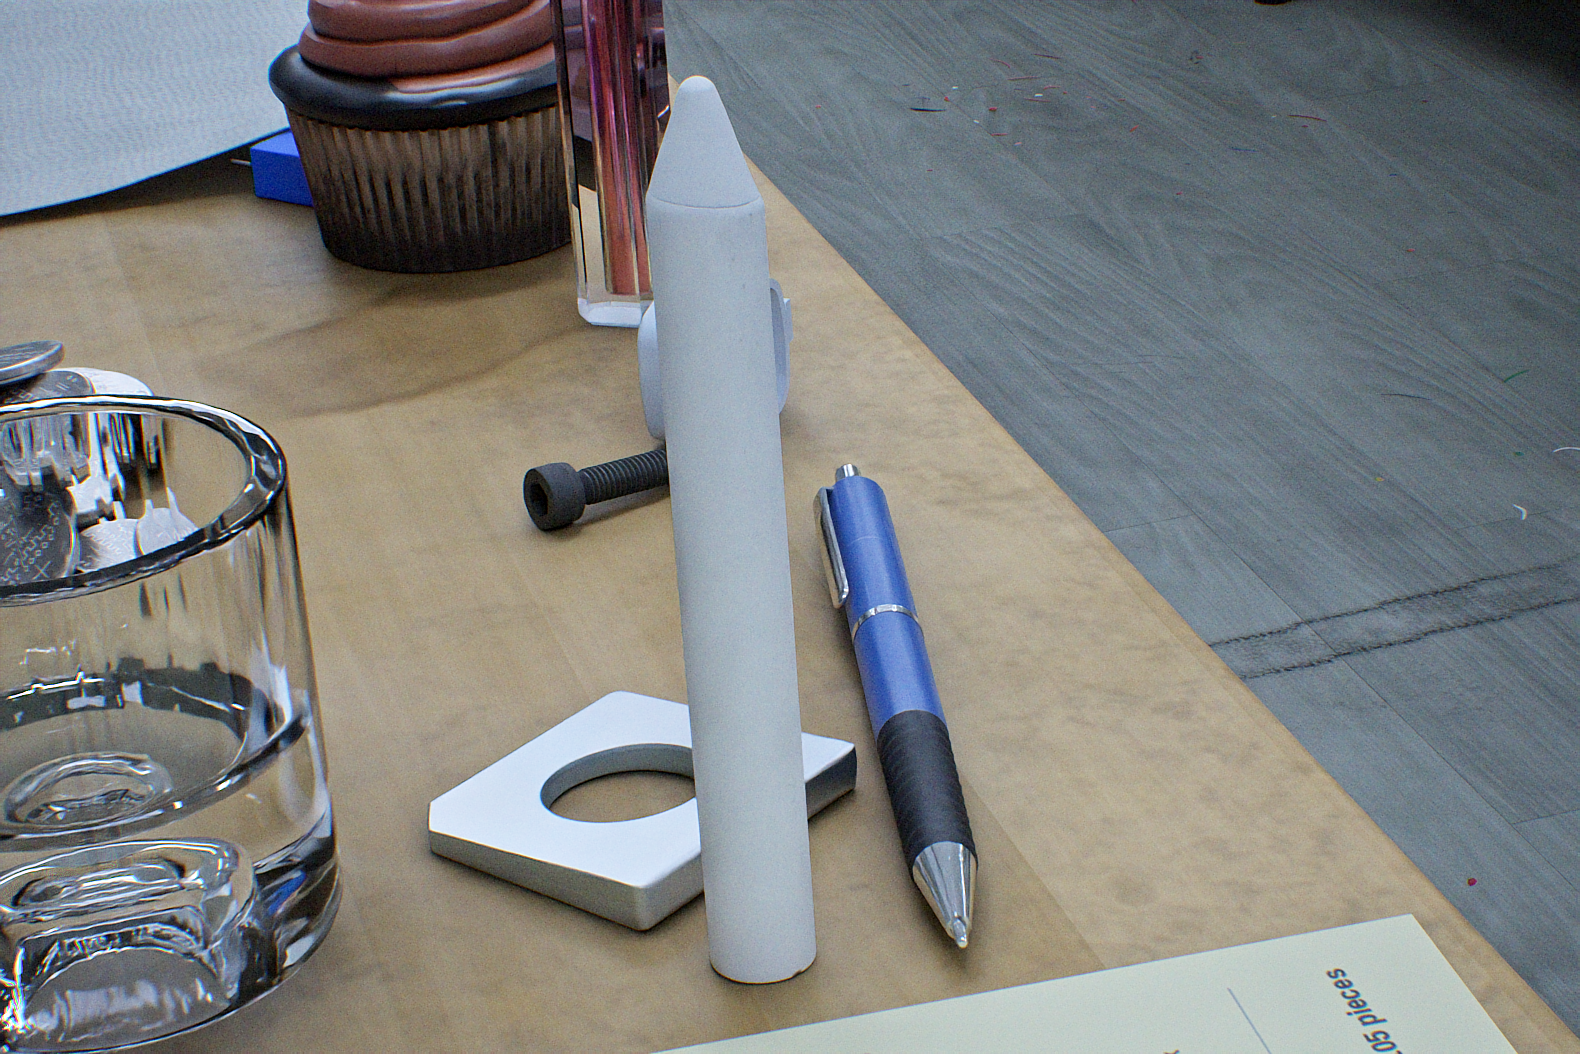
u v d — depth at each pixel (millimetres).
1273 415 2574
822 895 441
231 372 616
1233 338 2715
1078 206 3010
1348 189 3009
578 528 547
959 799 446
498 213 651
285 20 813
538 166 650
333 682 504
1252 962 420
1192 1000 414
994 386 2656
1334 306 2763
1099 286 2834
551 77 643
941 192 3064
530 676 502
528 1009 421
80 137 742
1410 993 412
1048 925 432
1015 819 456
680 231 382
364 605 527
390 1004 424
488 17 641
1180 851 446
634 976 427
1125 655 497
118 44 804
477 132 641
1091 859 446
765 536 399
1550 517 2386
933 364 600
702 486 395
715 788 413
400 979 429
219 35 806
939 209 3024
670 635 511
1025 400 2627
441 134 639
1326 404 2586
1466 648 2218
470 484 565
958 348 2730
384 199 648
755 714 408
